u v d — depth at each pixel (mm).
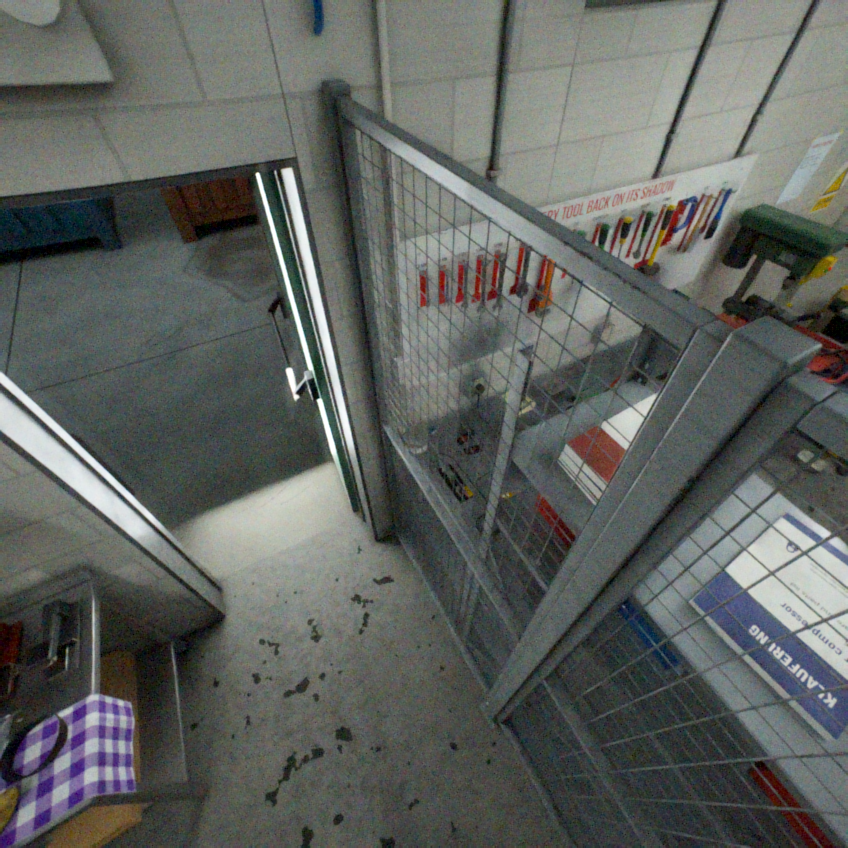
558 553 1079
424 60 1027
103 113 823
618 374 2270
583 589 744
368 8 914
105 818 1551
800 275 2088
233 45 848
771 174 2094
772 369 339
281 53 890
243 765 1871
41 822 1143
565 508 827
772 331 355
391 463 1960
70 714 1288
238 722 1970
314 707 2011
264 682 2075
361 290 1307
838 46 1735
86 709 1293
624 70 1316
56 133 811
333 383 1718
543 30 1120
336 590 2376
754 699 623
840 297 2962
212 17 812
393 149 788
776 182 2164
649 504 520
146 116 852
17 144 798
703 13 1329
